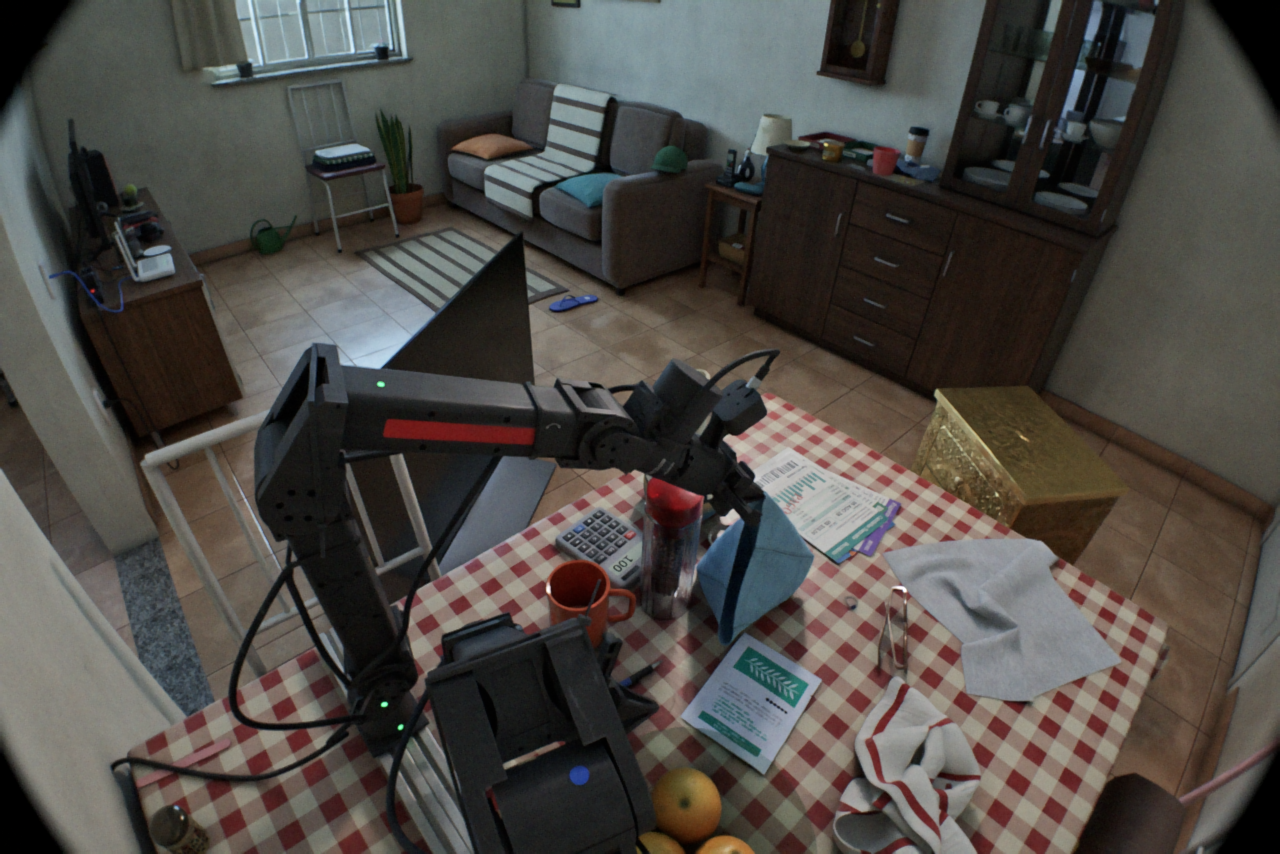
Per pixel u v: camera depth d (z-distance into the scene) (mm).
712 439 645
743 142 3340
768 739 706
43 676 568
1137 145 1883
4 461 2109
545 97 3912
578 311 3216
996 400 1573
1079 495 1298
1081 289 2225
